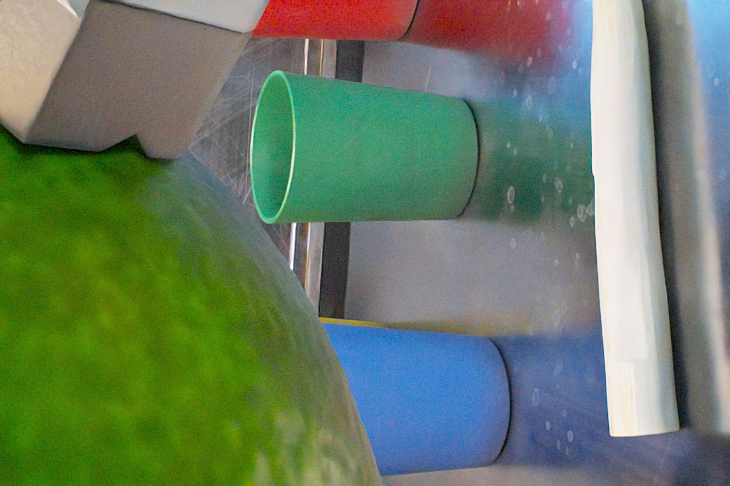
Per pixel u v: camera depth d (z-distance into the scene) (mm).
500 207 645
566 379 582
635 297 502
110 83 81
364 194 651
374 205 659
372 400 599
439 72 717
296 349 89
